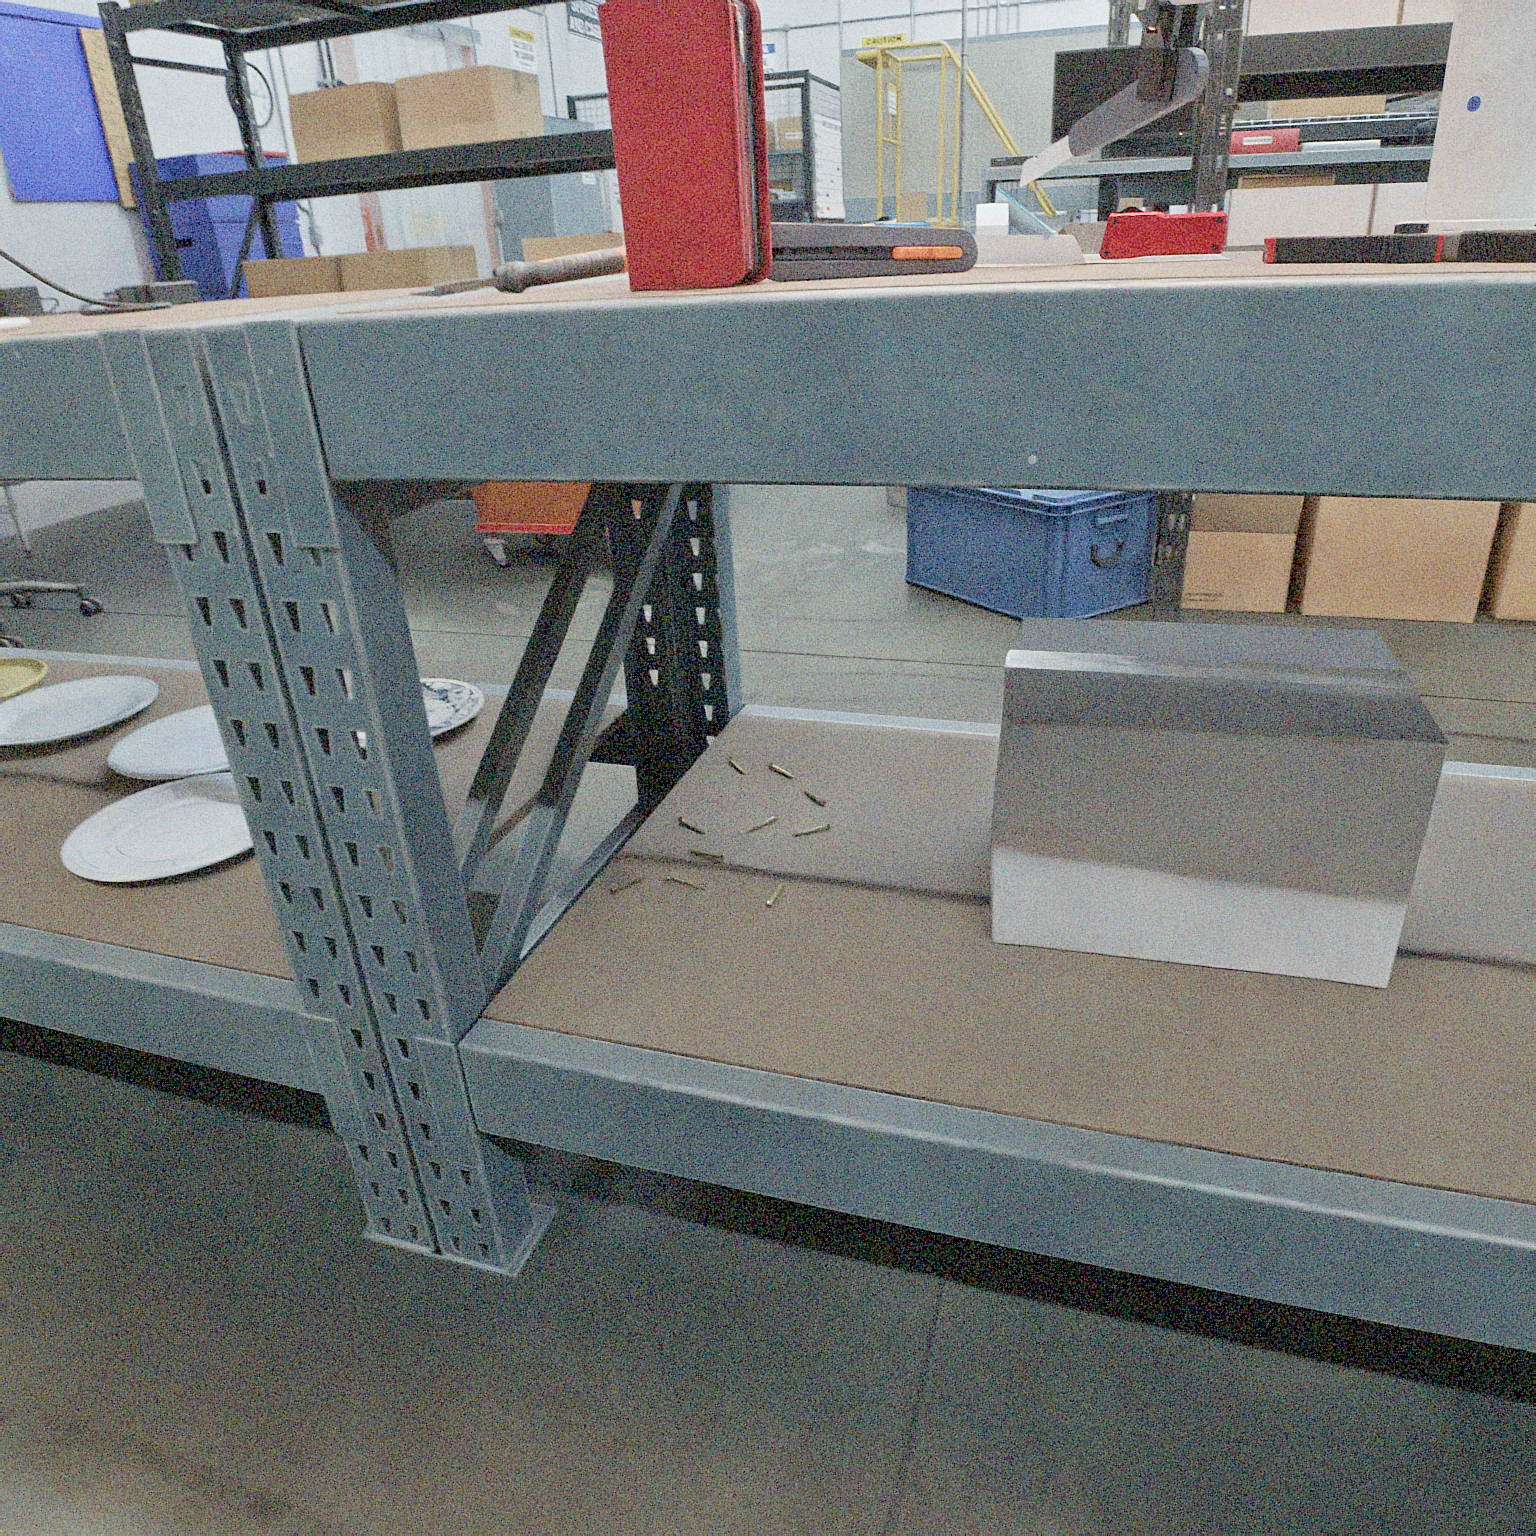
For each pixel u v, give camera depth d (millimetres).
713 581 1525
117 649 2972
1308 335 512
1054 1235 817
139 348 720
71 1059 1397
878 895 1114
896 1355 970
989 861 1163
